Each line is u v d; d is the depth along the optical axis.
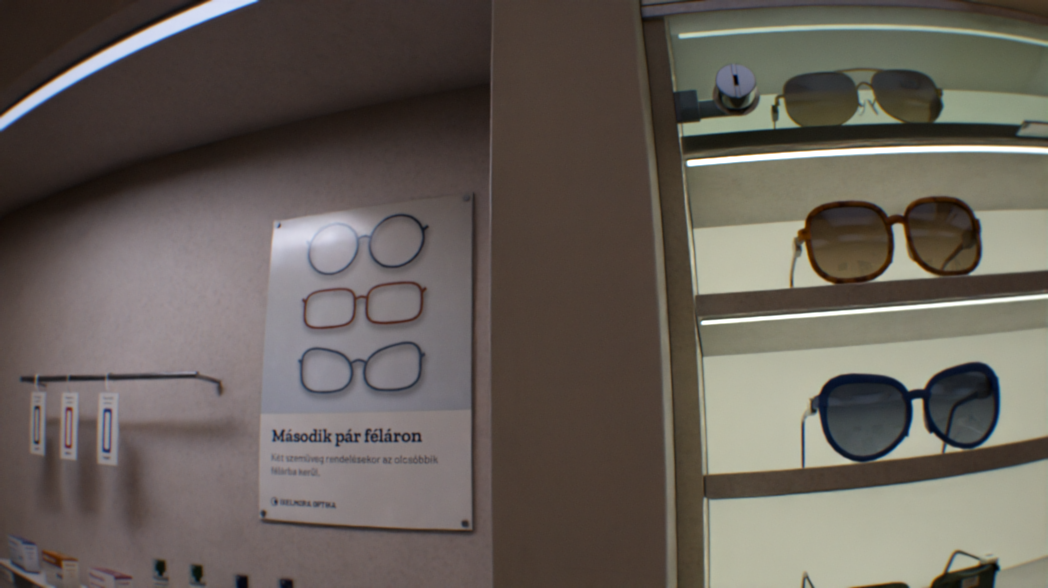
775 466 0.579
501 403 0.410
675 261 0.480
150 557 0.912
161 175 1.069
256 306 0.950
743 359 0.608
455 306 0.866
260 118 0.991
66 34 0.712
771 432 0.587
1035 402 0.521
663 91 0.511
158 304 1.005
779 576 0.556
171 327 0.987
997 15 0.445
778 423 0.587
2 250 1.197
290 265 0.945
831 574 0.544
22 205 1.191
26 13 0.814
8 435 1.069
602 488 0.385
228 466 0.906
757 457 0.585
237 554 0.874
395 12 0.768
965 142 0.445
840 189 0.547
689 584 0.429
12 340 1.116
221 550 0.882
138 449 0.957
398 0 0.745
